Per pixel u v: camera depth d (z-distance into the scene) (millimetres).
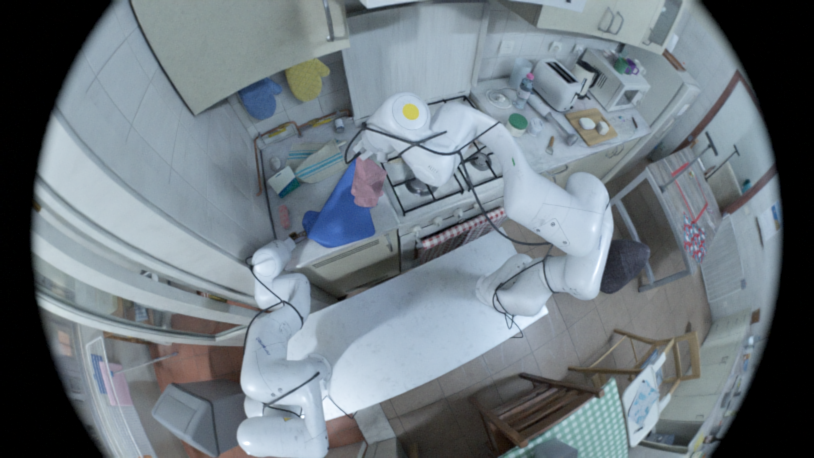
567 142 1141
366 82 1003
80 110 96
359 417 1513
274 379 373
